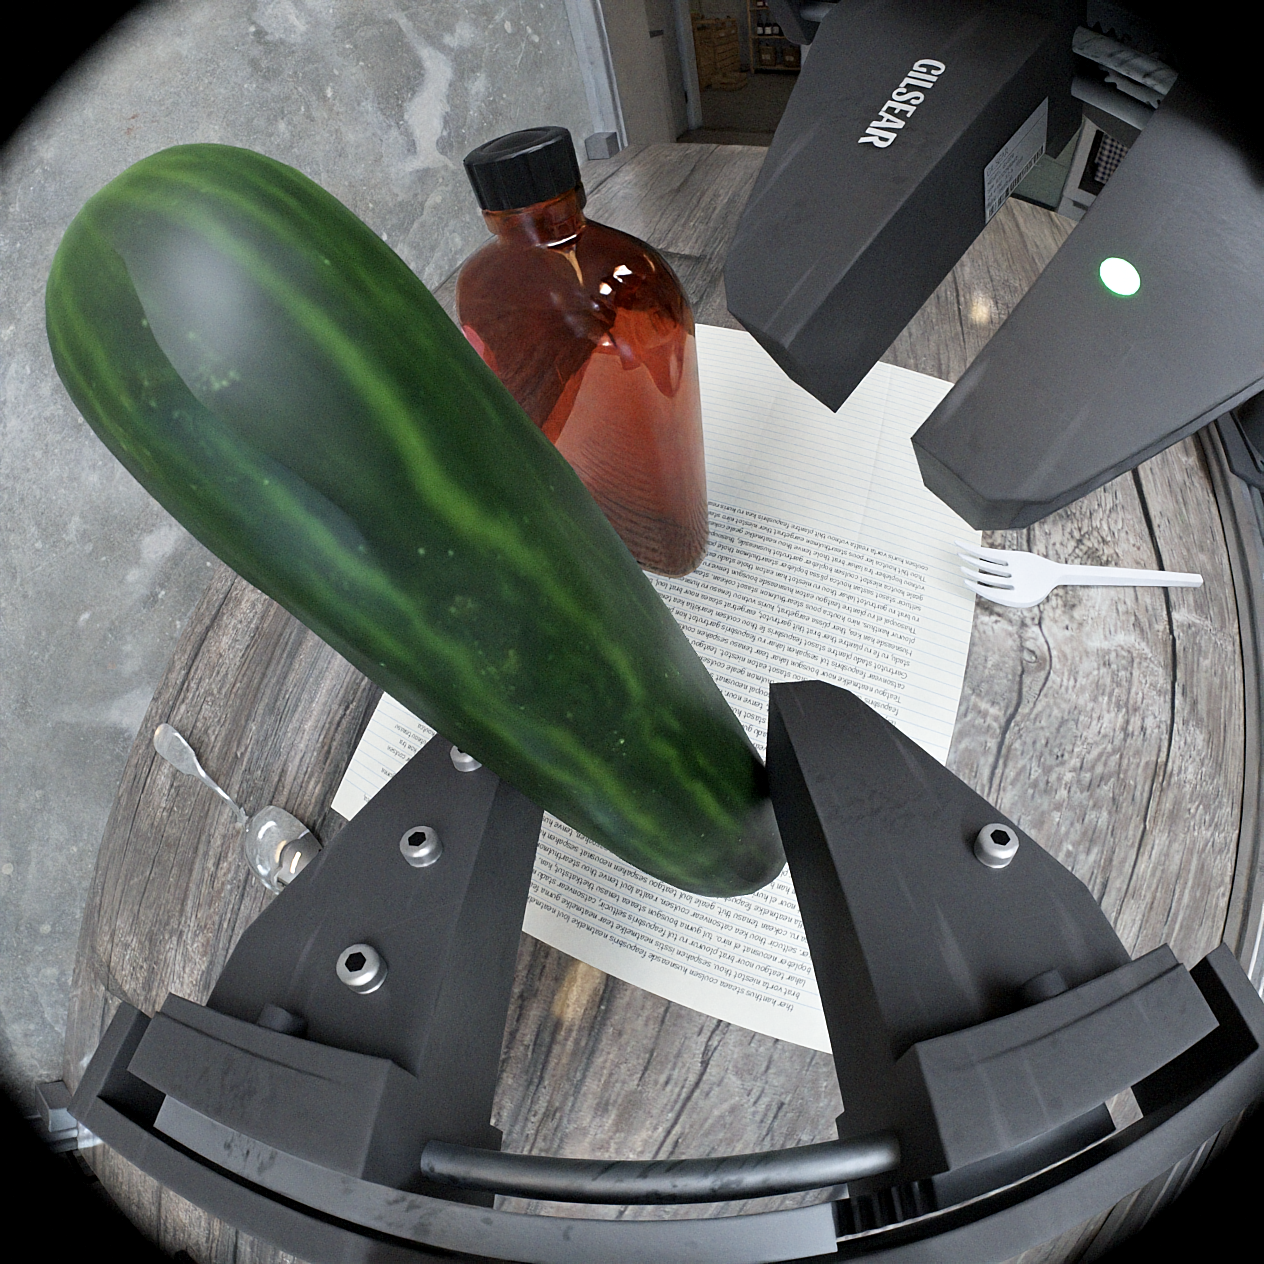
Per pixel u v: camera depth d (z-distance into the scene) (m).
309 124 0.249
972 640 0.240
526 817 0.093
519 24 0.349
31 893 0.193
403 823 0.073
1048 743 0.211
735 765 0.086
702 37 3.146
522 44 0.373
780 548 0.278
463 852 0.067
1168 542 0.237
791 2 0.055
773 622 0.262
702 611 0.271
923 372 0.319
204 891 0.242
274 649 0.307
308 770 0.267
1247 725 0.177
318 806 0.257
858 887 0.056
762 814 0.098
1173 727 0.195
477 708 0.050
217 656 0.315
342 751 0.269
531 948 0.214
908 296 0.060
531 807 0.098
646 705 0.063
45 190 0.105
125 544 0.266
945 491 0.057
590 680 0.054
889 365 0.325
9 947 0.161
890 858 0.059
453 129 0.377
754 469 0.302
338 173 0.301
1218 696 0.192
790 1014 0.185
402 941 0.054
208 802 0.268
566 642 0.051
